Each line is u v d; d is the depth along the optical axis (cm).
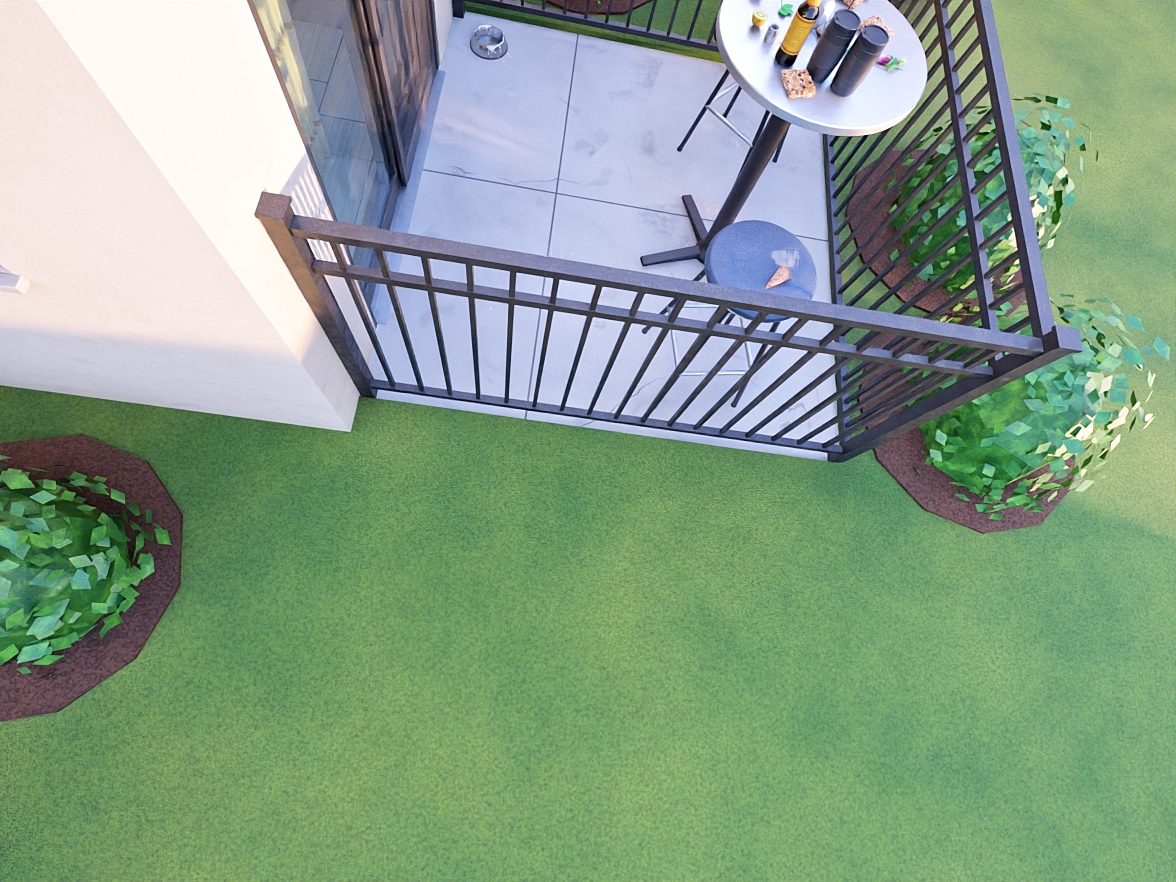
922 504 241.3
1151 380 196.5
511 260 137.5
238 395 194.9
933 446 247.3
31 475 200.2
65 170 97.6
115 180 98.7
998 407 221.4
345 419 212.6
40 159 95.6
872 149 250.6
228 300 134.1
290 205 131.7
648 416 222.2
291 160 141.4
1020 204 165.4
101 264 124.7
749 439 232.8
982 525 241.8
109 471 203.9
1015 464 210.3
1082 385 206.9
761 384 254.5
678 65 309.3
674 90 303.2
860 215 286.7
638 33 299.0
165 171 96.5
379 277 149.4
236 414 214.8
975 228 181.9
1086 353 197.7
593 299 149.7
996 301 169.9
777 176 293.8
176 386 192.6
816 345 160.3
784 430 223.2
